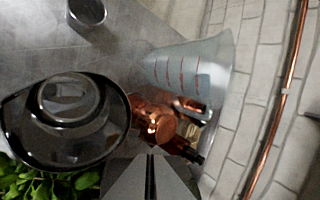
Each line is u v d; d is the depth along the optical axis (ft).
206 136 1.546
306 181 0.870
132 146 0.869
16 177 0.255
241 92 1.327
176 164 0.452
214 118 1.493
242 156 1.257
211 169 1.491
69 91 0.501
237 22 1.380
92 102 0.591
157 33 0.788
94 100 0.596
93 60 0.550
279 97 1.066
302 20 0.888
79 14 0.448
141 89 0.813
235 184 1.269
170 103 1.077
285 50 1.042
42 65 0.412
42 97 0.431
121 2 0.565
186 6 1.795
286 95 0.963
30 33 0.363
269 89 1.130
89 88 0.564
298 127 0.947
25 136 0.251
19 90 0.180
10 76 0.353
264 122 1.142
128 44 0.662
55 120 0.477
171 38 0.895
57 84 0.461
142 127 0.534
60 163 0.279
